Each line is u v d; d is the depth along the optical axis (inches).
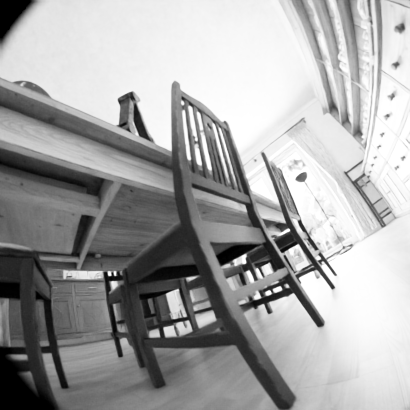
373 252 42.87
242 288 13.63
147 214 31.46
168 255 16.04
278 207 56.33
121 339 60.12
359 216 94.05
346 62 50.41
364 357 7.92
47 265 24.63
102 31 45.45
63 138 11.76
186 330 55.94
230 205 32.86
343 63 55.27
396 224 59.46
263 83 107.00
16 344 24.09
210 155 25.20
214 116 33.44
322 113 126.30
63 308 49.34
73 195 16.24
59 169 15.20
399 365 4.88
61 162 11.12
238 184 28.93
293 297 47.52
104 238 32.18
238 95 109.61
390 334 8.35
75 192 16.64
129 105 24.01
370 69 41.02
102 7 36.13
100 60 56.39
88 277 70.25
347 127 102.89
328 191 121.94
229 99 110.08
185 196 16.21
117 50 56.92
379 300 15.18
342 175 109.95
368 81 46.74
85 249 24.93
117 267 40.27
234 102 113.57
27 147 8.12
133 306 18.29
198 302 58.56
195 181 19.12
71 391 8.68
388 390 3.74
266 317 37.52
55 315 44.05
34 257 10.16
